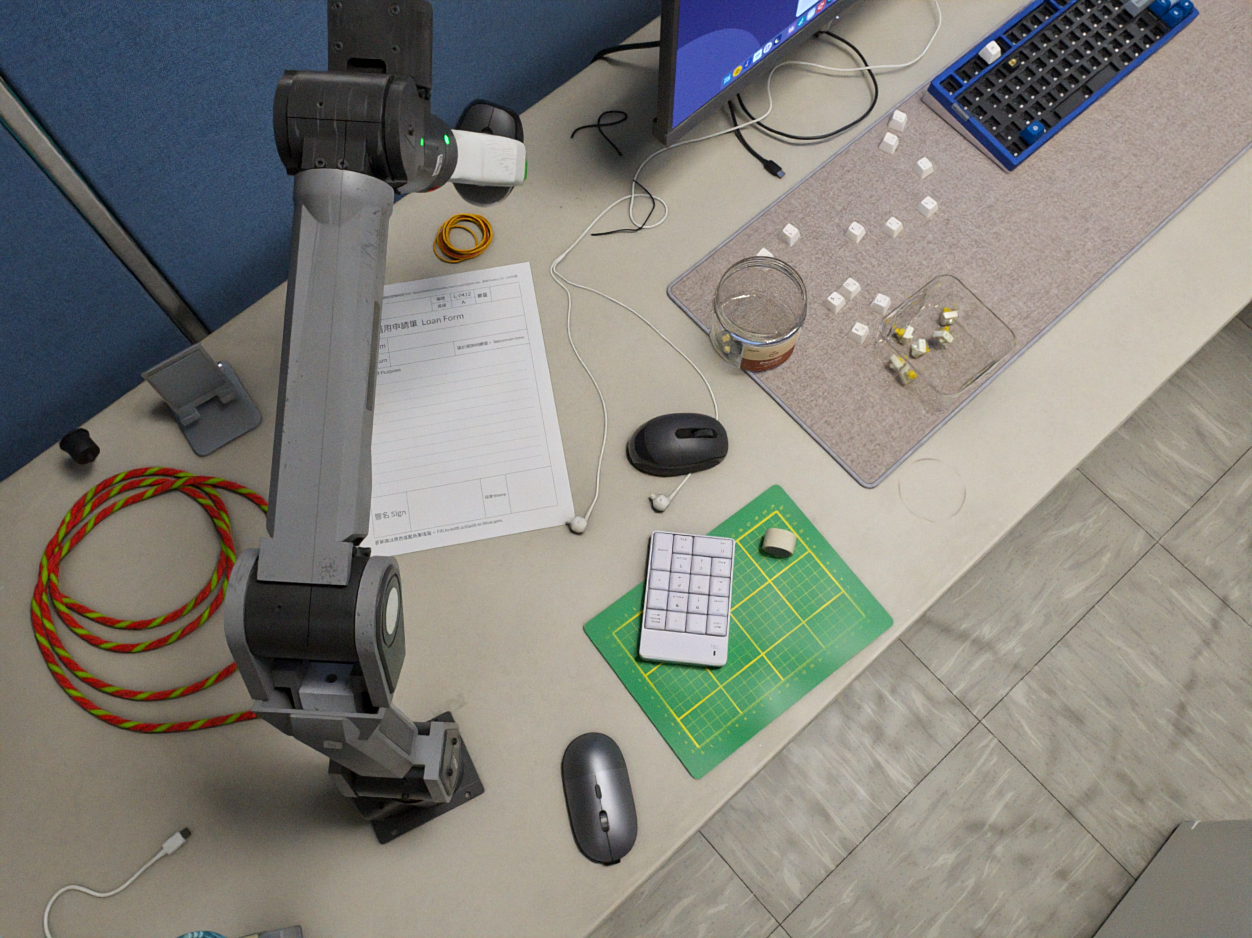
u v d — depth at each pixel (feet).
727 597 3.260
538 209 3.792
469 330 3.622
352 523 1.886
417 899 3.005
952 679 5.637
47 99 2.647
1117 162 3.861
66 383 3.444
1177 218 3.792
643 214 3.787
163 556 3.345
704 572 3.266
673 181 3.835
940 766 5.484
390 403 3.527
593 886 3.020
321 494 1.871
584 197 3.810
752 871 5.304
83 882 3.017
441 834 3.065
